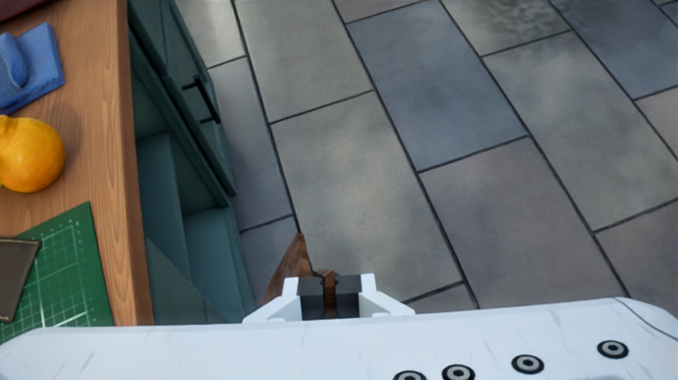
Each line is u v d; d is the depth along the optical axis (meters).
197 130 1.022
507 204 1.224
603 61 1.413
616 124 1.297
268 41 1.637
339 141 1.389
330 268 1.204
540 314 0.150
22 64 0.562
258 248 1.256
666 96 1.322
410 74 1.479
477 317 0.151
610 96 1.346
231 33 1.685
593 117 1.318
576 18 1.515
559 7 1.549
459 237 1.198
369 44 1.566
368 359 0.136
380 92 1.459
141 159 0.944
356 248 1.221
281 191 1.332
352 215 1.268
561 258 1.135
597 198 1.198
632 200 1.181
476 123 1.359
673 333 0.129
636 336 0.135
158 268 0.528
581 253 1.134
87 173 0.496
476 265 1.157
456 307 1.114
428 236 1.211
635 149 1.251
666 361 0.120
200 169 1.071
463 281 1.149
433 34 1.552
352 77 1.503
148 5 0.882
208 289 1.097
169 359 0.139
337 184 1.320
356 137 1.388
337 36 1.604
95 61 0.586
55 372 0.133
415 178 1.299
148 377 0.131
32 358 0.139
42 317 0.417
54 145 0.471
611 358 0.127
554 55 1.447
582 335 0.138
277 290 0.269
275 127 1.445
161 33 0.924
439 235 1.208
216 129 1.259
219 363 0.137
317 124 1.430
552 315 0.149
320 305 0.190
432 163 1.313
